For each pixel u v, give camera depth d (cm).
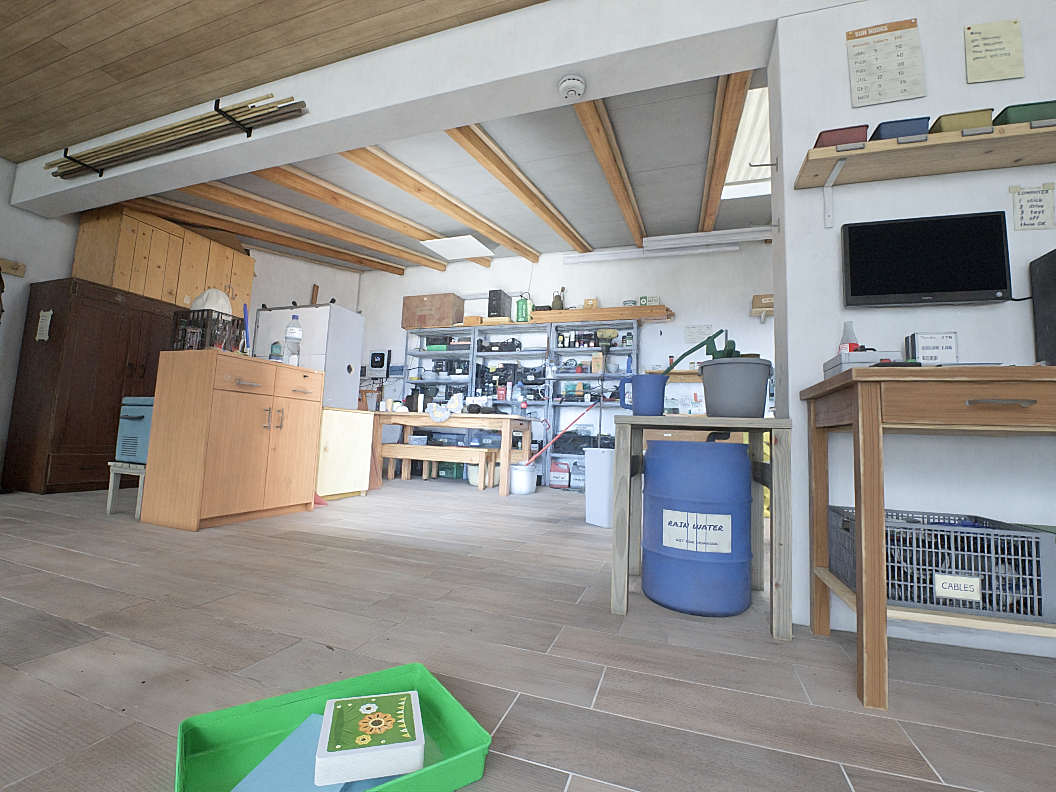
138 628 118.5
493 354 578.9
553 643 123.2
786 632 129.8
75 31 216.8
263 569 175.1
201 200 369.2
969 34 142.5
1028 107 122.1
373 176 331.9
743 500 150.6
